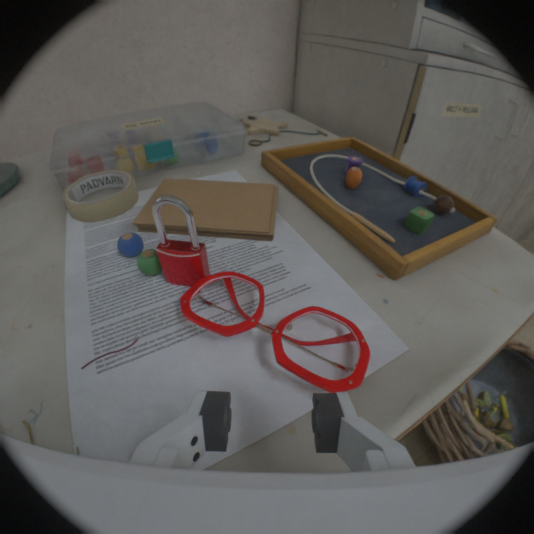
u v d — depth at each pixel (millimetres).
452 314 232
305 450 158
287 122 593
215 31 528
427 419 703
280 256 278
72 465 64
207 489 61
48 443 149
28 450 65
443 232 307
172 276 239
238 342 208
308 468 151
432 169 564
